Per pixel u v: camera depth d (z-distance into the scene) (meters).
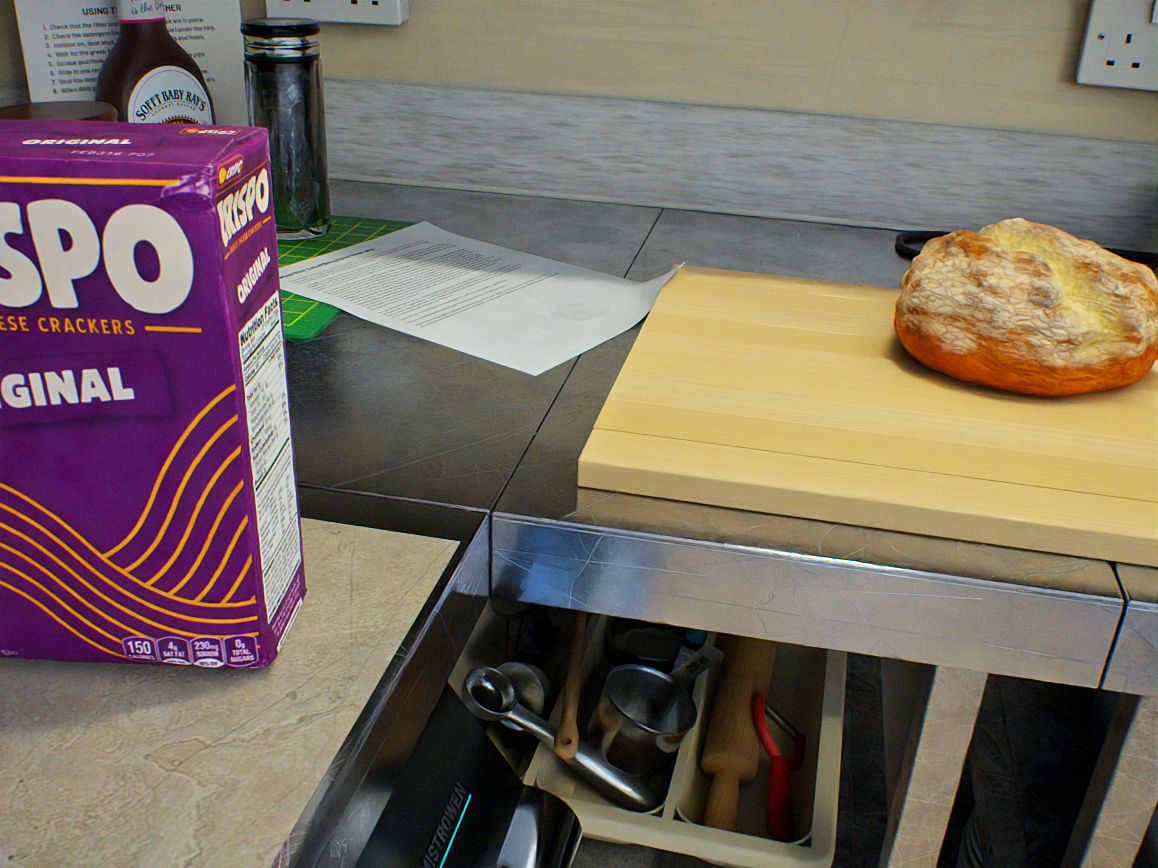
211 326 0.386
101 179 0.360
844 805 0.909
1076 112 1.027
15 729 0.421
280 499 0.457
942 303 0.688
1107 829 0.632
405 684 0.474
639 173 1.134
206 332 0.387
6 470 0.412
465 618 0.560
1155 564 0.553
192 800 0.393
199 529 0.420
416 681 0.489
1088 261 0.682
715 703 0.948
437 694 0.526
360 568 0.530
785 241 1.049
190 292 0.379
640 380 0.698
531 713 0.889
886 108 1.063
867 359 0.743
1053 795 0.925
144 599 0.432
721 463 0.602
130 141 0.383
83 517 0.418
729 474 0.591
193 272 0.375
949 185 1.074
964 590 0.544
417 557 0.540
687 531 0.572
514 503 0.591
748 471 0.595
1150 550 0.551
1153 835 0.755
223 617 0.438
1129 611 0.530
